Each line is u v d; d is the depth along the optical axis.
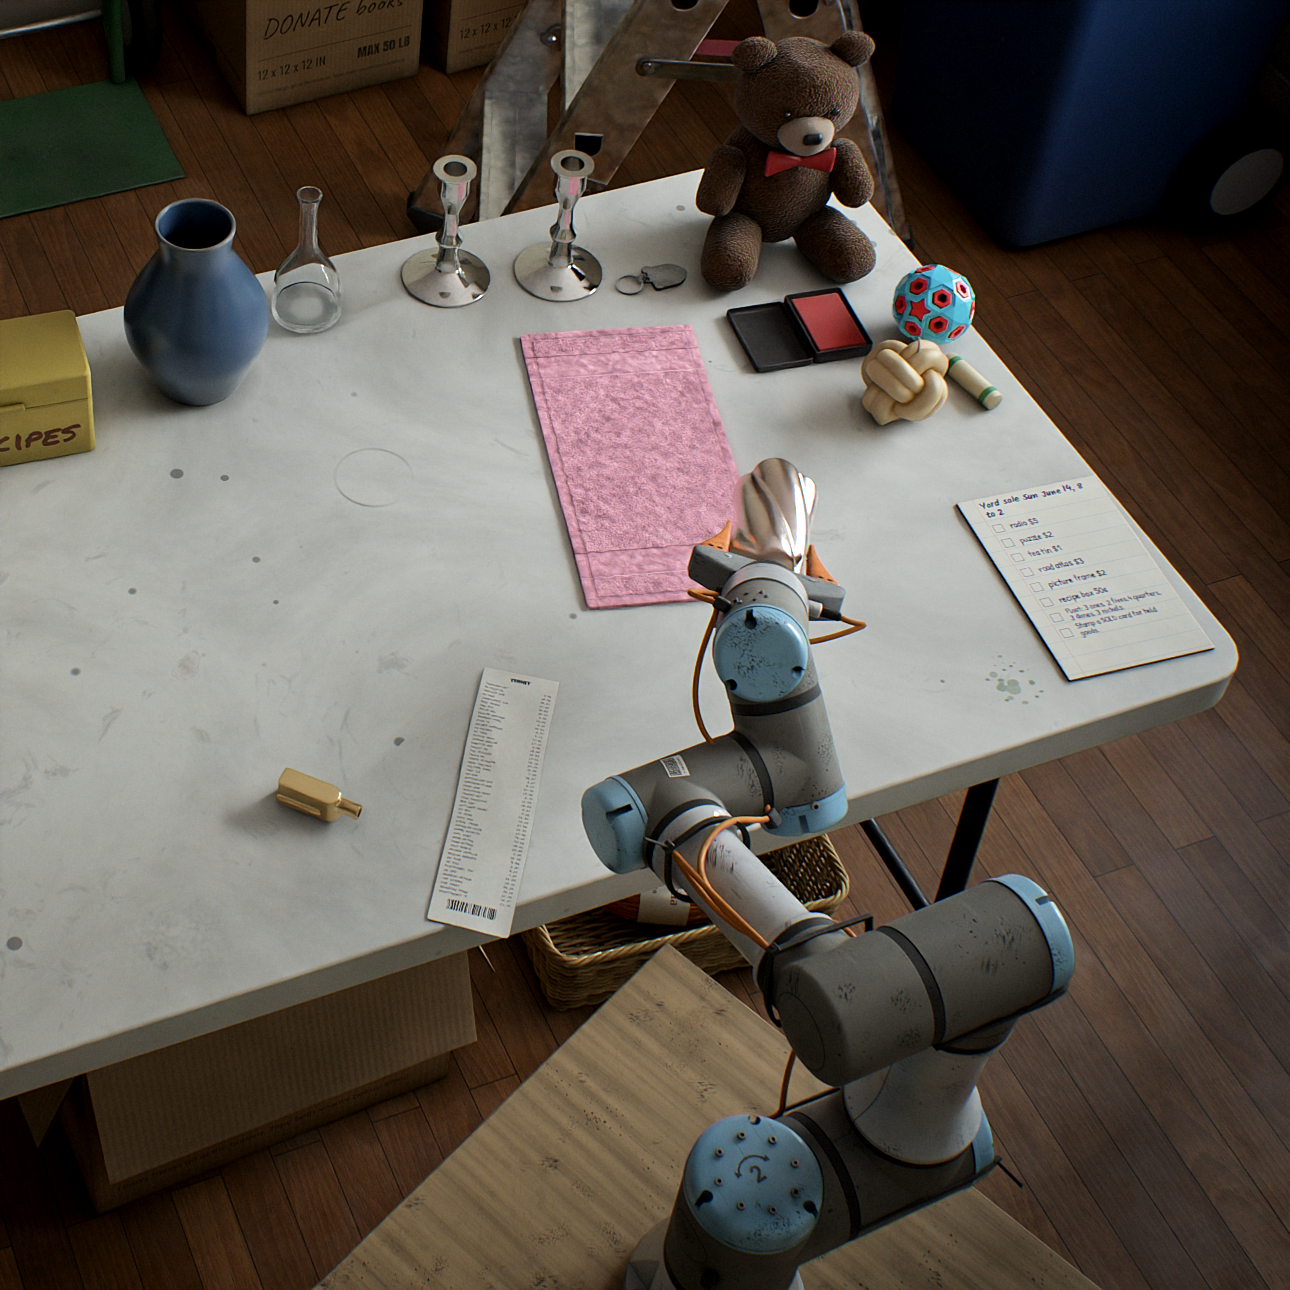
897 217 3.349
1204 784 2.784
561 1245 1.680
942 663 1.964
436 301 2.269
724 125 3.670
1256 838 2.730
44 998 1.727
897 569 2.038
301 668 1.951
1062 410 3.229
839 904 2.658
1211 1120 2.475
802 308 2.255
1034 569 2.036
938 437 2.153
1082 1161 2.440
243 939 1.765
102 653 1.959
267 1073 2.256
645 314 2.266
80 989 1.733
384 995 2.276
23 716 1.911
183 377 2.105
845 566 2.040
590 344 2.230
